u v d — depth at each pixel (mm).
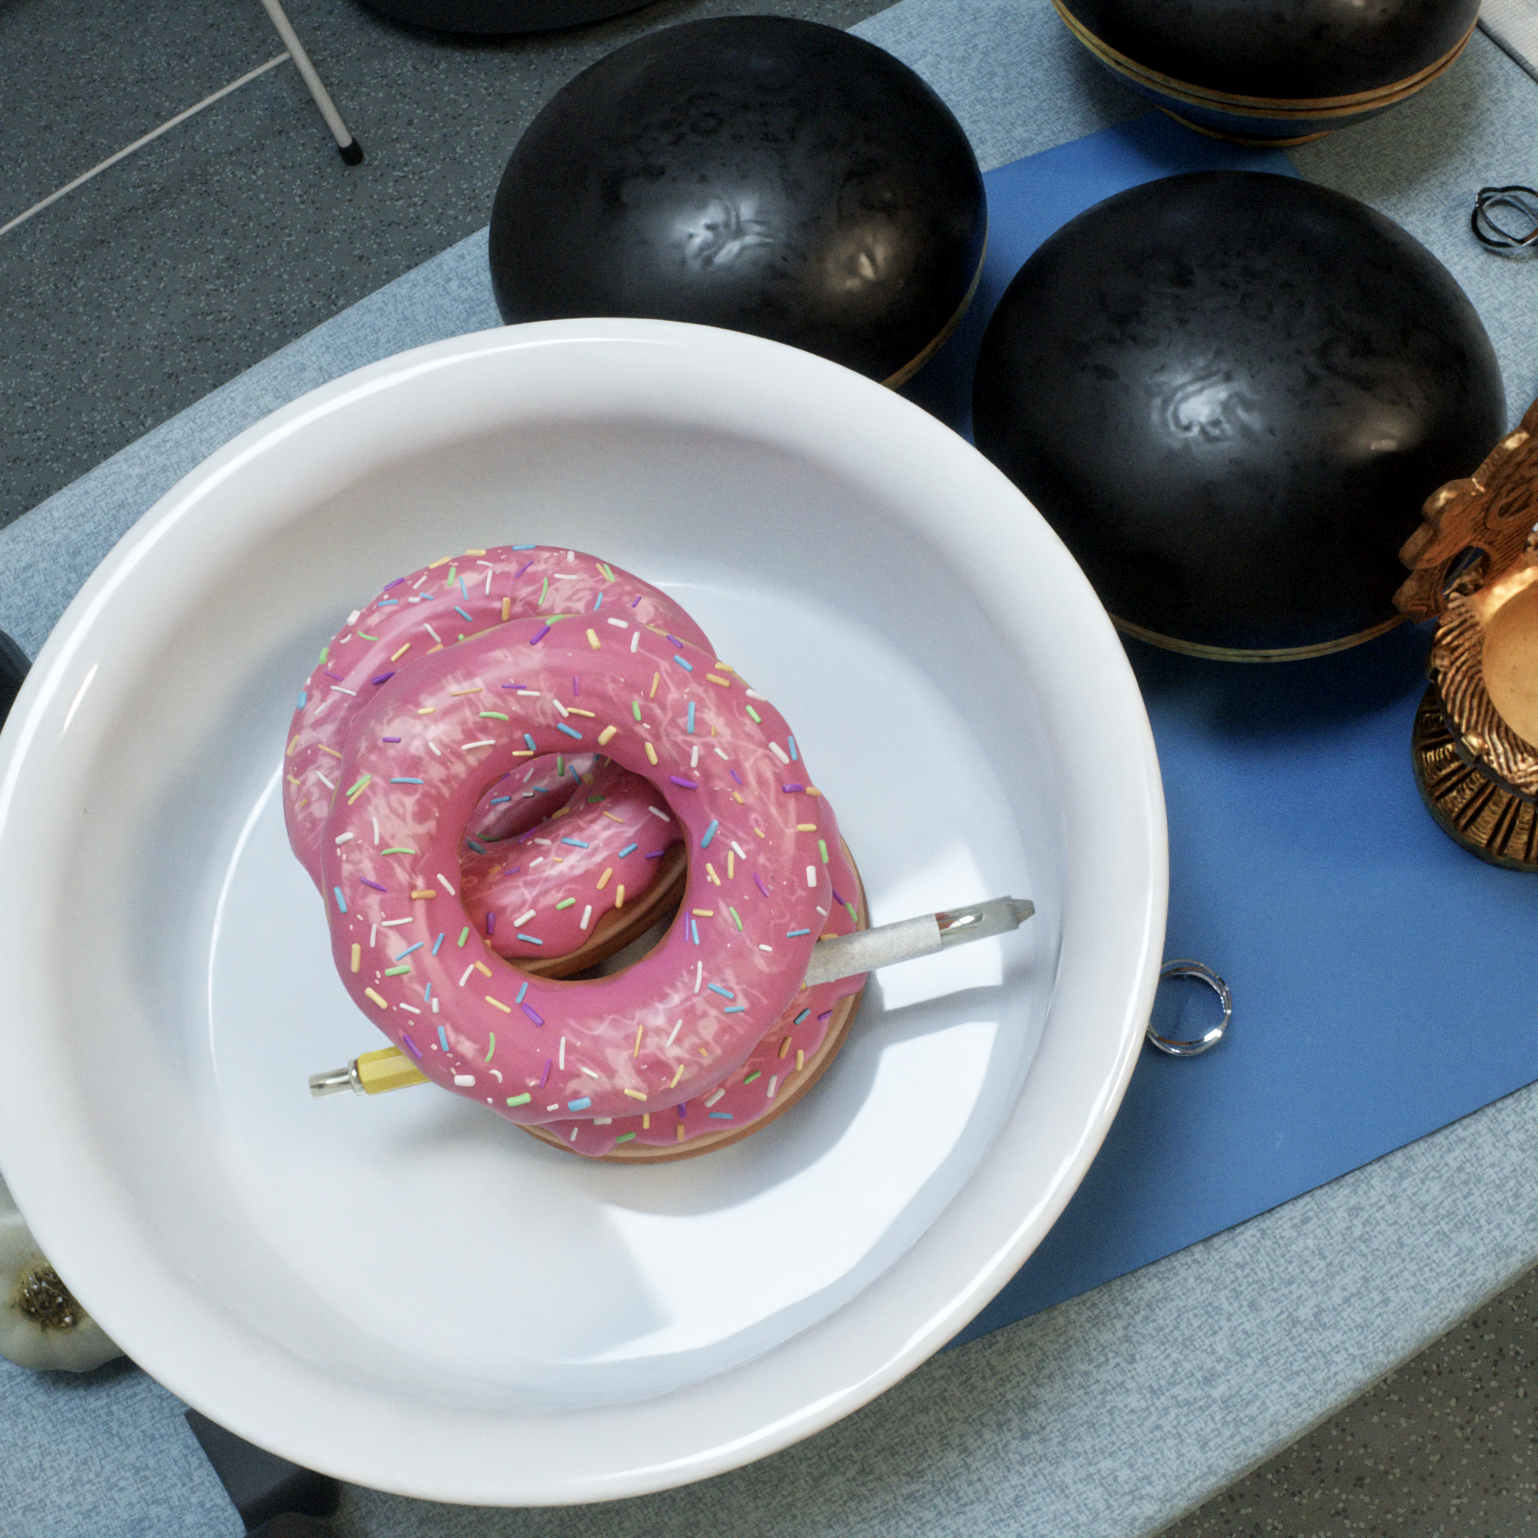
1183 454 369
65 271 1692
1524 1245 377
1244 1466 373
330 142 1699
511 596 388
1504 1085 386
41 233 1717
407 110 1699
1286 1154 389
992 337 405
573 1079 336
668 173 407
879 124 412
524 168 427
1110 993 328
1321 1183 385
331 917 336
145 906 412
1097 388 378
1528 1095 387
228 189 1696
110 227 1704
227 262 1661
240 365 1612
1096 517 379
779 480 404
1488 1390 1161
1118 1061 323
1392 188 478
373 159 1681
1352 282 374
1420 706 413
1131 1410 376
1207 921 410
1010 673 375
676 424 399
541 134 429
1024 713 377
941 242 414
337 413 398
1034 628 360
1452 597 377
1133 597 383
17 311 1683
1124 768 343
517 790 399
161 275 1668
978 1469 376
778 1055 373
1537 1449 1140
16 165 1761
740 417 391
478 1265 392
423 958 333
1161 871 335
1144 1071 400
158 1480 397
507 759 341
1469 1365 1169
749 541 432
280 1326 355
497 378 398
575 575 387
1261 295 373
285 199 1680
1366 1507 1146
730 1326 380
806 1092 388
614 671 337
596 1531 381
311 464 400
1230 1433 371
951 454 372
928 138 417
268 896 431
